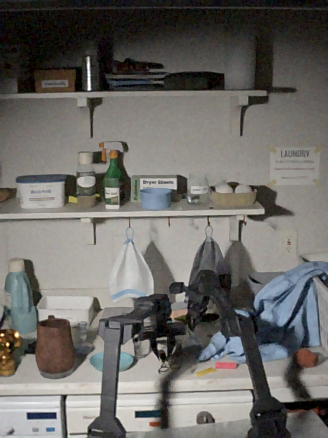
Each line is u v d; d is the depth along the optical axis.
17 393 2.194
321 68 2.692
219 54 2.659
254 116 2.722
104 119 2.693
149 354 2.422
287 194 2.802
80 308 2.795
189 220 2.805
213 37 2.643
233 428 2.131
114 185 2.499
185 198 2.680
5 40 2.602
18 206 2.572
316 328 2.440
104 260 2.824
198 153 2.744
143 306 2.040
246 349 2.014
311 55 2.678
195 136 2.728
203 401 2.222
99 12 2.598
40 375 2.259
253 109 2.716
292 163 2.772
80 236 2.796
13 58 2.417
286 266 2.872
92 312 2.745
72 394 2.247
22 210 2.505
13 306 2.605
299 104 2.721
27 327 2.587
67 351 2.219
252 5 1.722
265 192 2.795
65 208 2.532
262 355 2.345
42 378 2.238
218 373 2.272
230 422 2.167
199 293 2.382
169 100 2.690
